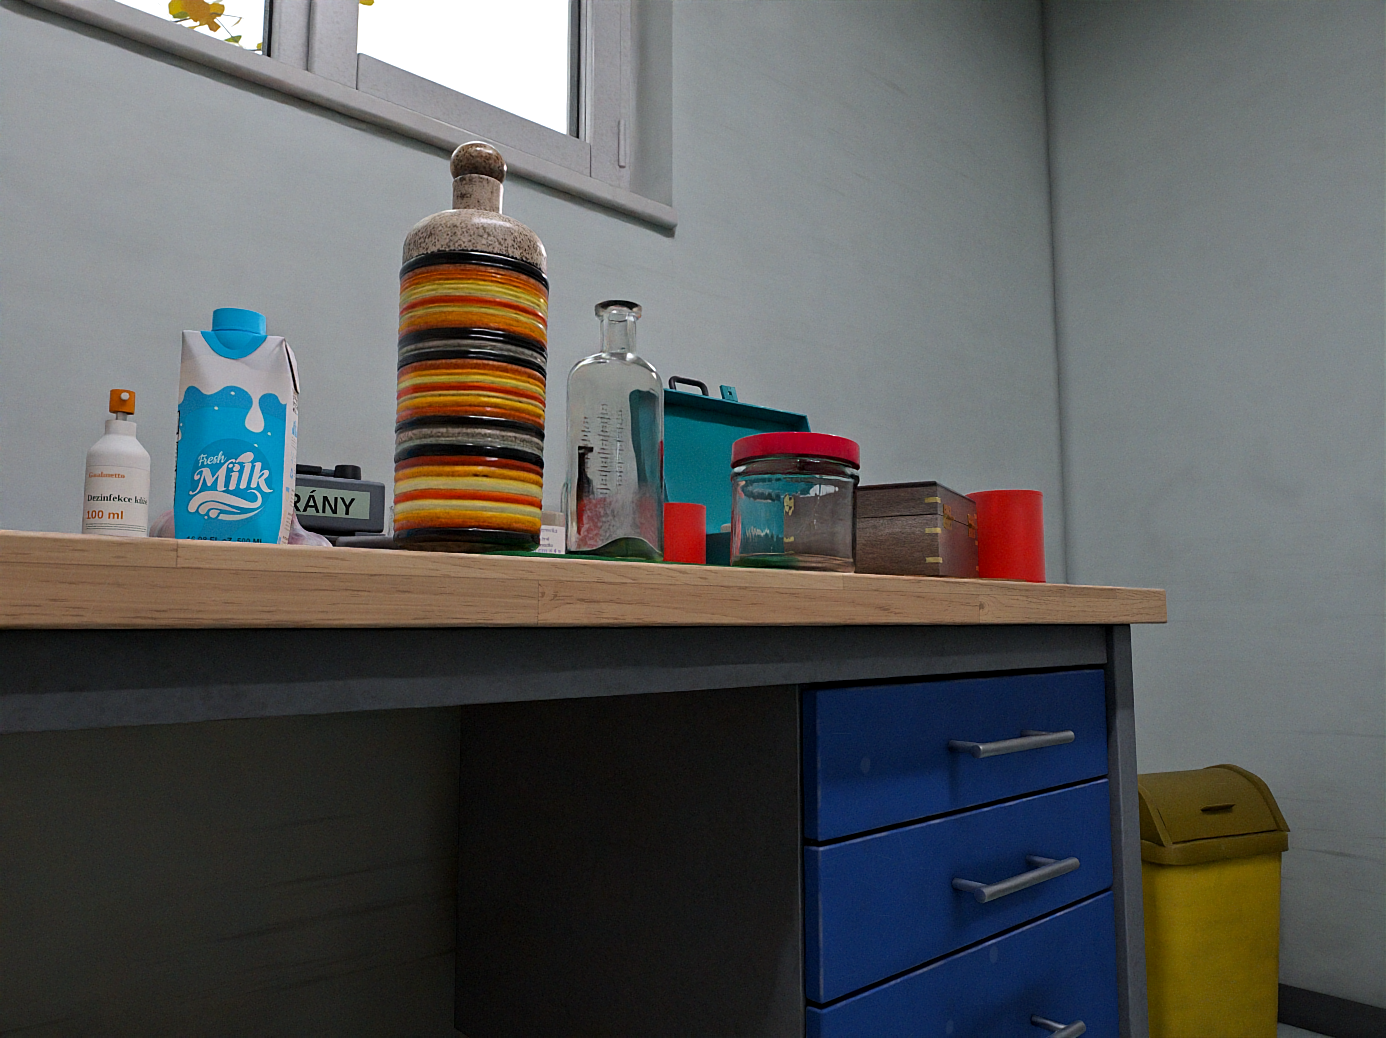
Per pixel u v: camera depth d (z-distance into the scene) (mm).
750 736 810
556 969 995
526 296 596
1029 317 2410
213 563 434
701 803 849
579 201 1490
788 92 1848
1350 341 2004
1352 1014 1917
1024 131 2469
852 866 773
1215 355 2203
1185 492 2232
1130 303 2359
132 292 1063
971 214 2263
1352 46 2036
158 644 452
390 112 1266
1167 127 2319
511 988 1056
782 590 684
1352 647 1965
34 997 955
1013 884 849
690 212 1648
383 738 1215
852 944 765
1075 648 1044
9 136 997
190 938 1052
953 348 2165
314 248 1204
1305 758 2014
